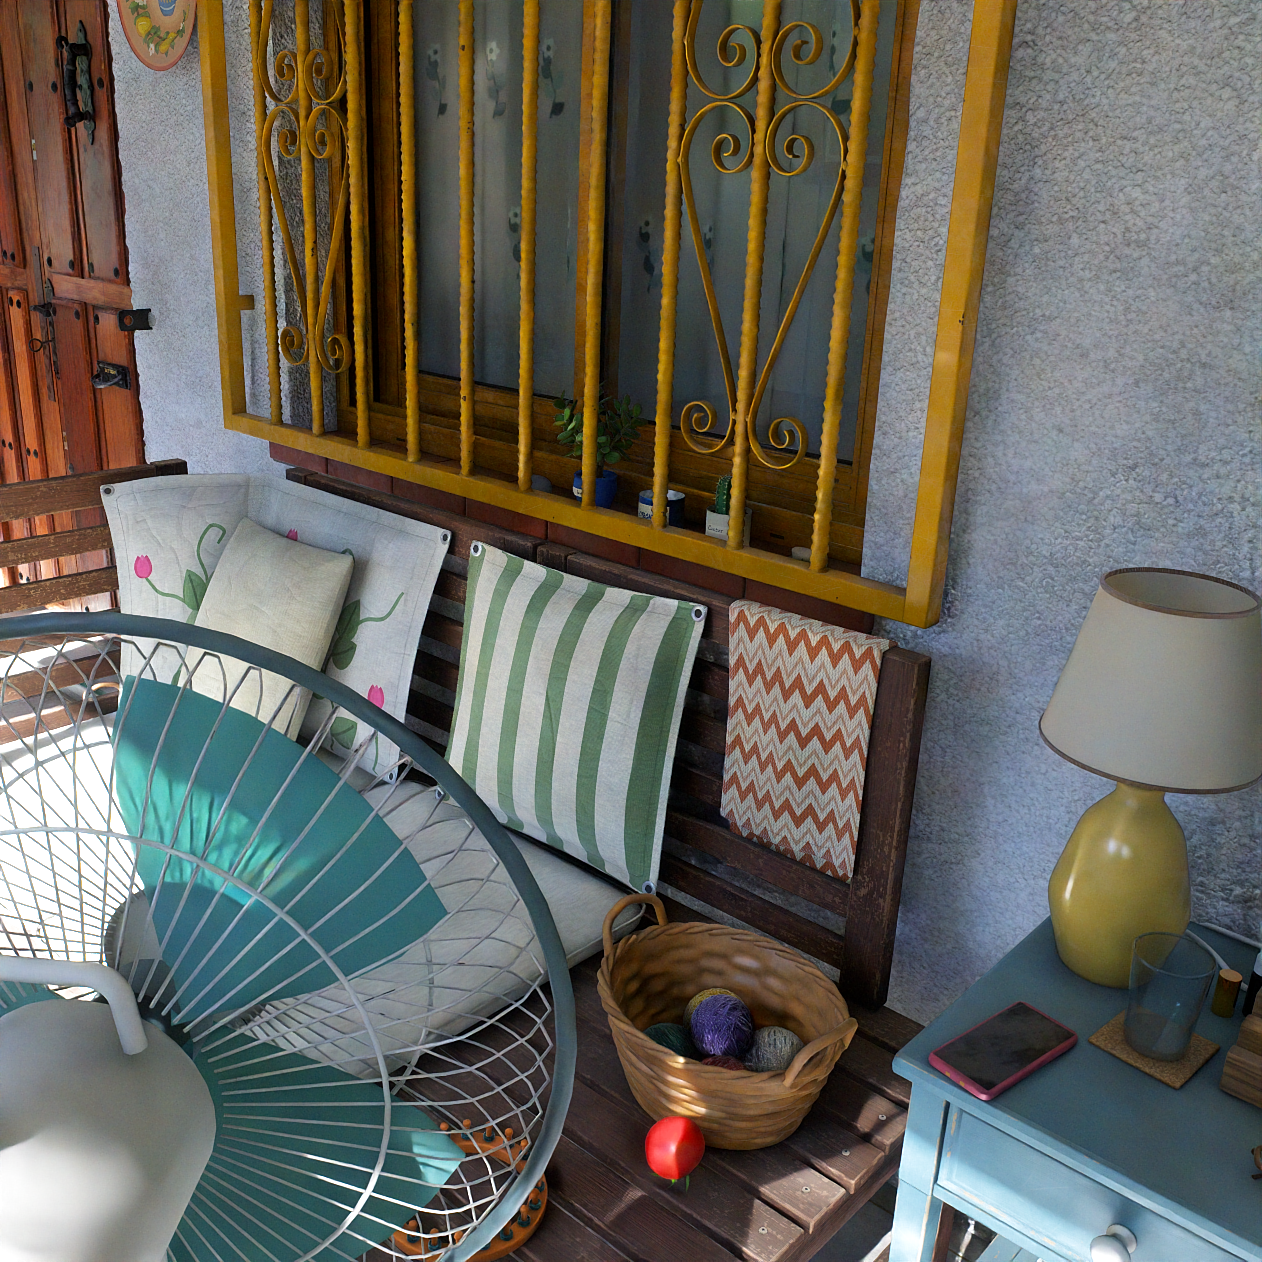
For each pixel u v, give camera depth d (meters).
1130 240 1.318
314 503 2.123
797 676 1.544
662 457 1.750
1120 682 1.170
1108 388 1.369
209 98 2.269
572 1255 1.220
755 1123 1.329
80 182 3.126
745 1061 1.412
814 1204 1.293
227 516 2.173
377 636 1.978
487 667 1.801
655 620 1.653
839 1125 1.422
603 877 1.791
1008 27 1.308
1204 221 1.265
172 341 2.670
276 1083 0.638
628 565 1.877
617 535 1.833
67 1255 0.448
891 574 1.610
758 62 1.508
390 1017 0.659
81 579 2.156
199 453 2.701
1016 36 1.348
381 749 1.991
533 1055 1.497
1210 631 1.135
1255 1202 1.022
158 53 2.415
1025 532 1.474
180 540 2.135
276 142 2.269
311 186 2.147
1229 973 1.253
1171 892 1.248
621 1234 1.246
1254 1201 1.023
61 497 2.089
